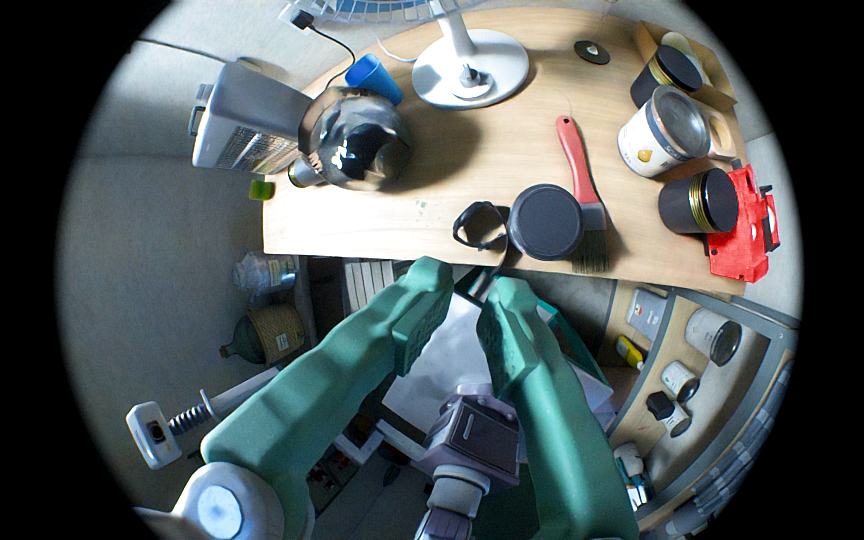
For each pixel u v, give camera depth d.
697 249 0.121
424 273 0.069
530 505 0.788
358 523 0.790
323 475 1.038
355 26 0.194
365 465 1.515
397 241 0.325
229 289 0.804
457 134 0.251
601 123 0.160
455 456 0.268
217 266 0.724
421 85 0.234
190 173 0.468
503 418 0.398
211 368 0.649
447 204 0.280
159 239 0.382
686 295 0.274
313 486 1.104
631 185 0.164
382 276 0.885
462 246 0.283
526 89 0.191
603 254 0.191
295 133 0.272
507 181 0.240
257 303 0.991
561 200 0.139
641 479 0.222
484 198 0.257
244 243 0.876
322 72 0.322
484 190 0.255
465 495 0.209
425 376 0.520
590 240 0.196
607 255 0.188
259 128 0.209
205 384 0.590
